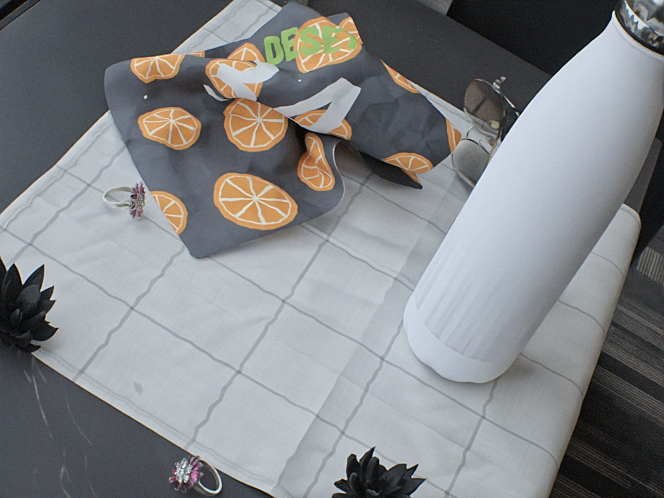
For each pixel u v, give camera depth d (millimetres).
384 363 730
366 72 779
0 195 715
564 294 831
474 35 1020
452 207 850
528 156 641
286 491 641
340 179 794
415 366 737
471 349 710
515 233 658
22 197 718
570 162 627
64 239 708
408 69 951
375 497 626
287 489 642
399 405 711
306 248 774
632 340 1684
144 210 746
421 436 701
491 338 703
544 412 746
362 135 794
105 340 669
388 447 688
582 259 676
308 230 786
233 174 783
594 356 803
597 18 1134
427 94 935
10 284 635
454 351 715
